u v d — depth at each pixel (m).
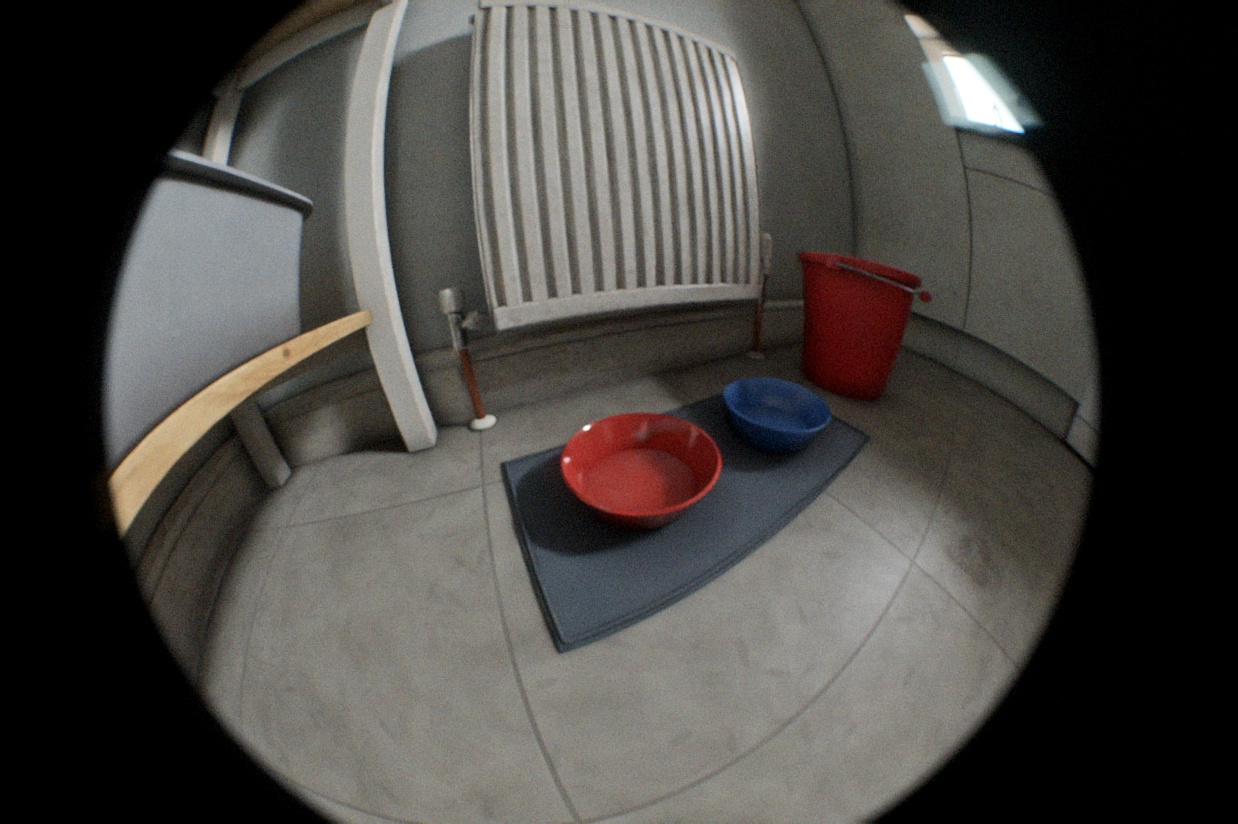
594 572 0.203
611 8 0.144
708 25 0.226
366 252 0.241
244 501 0.191
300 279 0.252
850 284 0.320
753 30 0.232
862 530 0.184
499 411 0.468
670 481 0.283
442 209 0.318
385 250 0.268
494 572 0.206
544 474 0.316
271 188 0.070
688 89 0.265
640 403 0.454
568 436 0.387
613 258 0.366
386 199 0.272
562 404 0.472
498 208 0.282
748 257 0.449
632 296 0.397
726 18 0.207
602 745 0.083
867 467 0.252
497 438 0.394
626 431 0.331
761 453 0.310
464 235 0.350
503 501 0.284
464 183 0.313
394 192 0.273
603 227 0.340
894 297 0.276
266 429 0.263
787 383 0.373
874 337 0.326
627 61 0.219
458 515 0.265
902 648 0.071
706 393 0.467
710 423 0.380
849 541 0.179
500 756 0.070
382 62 0.102
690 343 0.565
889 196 0.470
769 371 0.532
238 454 0.203
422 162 0.269
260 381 0.088
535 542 0.232
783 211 0.535
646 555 0.214
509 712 0.102
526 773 0.061
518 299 0.341
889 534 0.166
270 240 0.098
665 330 0.530
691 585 0.181
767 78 0.336
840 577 0.153
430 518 0.259
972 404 0.294
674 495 0.265
